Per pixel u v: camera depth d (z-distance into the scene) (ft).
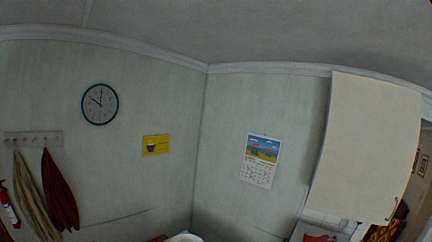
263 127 3.806
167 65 3.783
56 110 1.868
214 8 1.630
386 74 1.597
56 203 1.603
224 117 4.580
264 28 1.951
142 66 3.250
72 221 1.941
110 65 2.641
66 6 0.960
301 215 3.022
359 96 1.600
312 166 2.991
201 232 5.329
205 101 5.058
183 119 4.580
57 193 1.663
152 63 3.435
